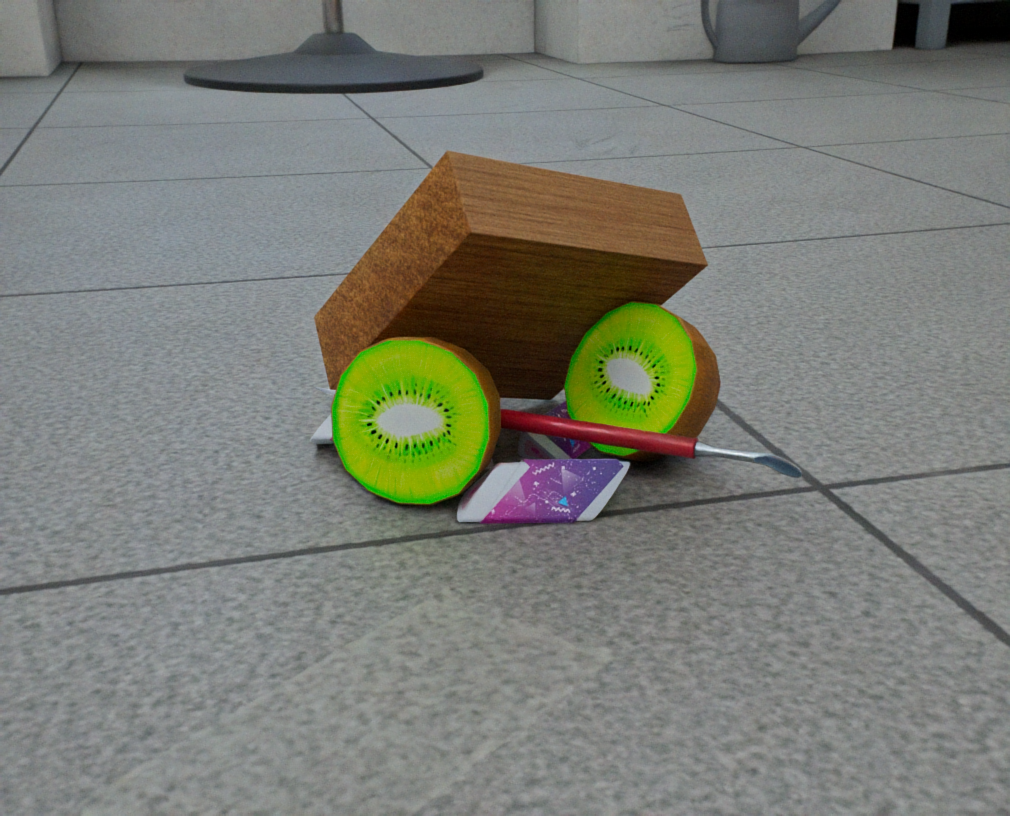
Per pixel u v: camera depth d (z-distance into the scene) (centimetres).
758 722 28.9
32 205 88.4
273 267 71.1
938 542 37.5
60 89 160.3
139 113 137.9
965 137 114.6
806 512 39.5
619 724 28.8
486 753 27.9
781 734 28.5
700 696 29.9
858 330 58.2
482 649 32.0
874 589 34.8
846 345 56.0
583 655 31.6
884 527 38.5
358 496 41.0
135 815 26.2
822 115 131.6
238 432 46.6
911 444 44.8
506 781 26.9
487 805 26.2
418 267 39.2
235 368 53.8
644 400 41.9
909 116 129.2
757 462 38.6
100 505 40.6
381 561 36.6
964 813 26.0
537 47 215.5
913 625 33.0
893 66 180.6
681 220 43.1
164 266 71.4
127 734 28.8
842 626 32.9
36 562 36.9
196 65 194.5
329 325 44.0
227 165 105.0
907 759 27.6
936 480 41.8
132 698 30.2
